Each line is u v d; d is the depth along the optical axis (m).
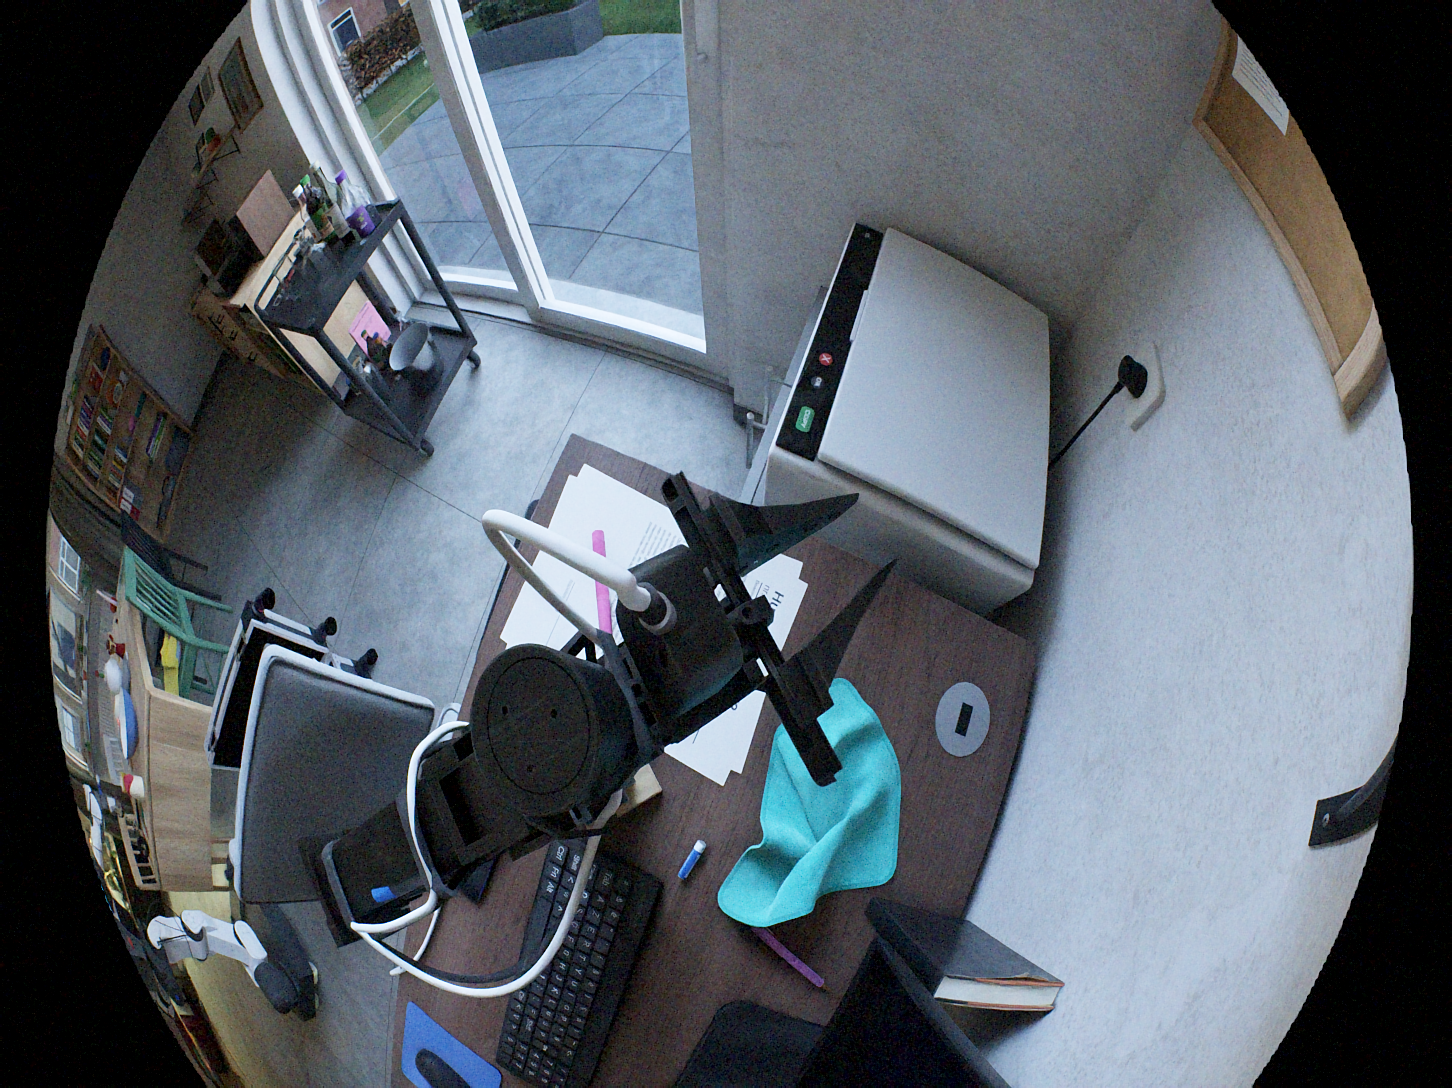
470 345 1.399
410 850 0.228
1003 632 0.534
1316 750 0.068
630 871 0.463
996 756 0.498
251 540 1.395
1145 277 0.375
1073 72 0.258
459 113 0.730
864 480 0.551
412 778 0.233
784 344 1.073
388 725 0.638
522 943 0.437
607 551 0.563
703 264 1.064
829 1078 0.260
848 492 0.553
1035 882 0.367
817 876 0.443
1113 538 0.431
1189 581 0.272
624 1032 0.421
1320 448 0.089
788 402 0.578
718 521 0.271
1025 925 0.345
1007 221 0.540
